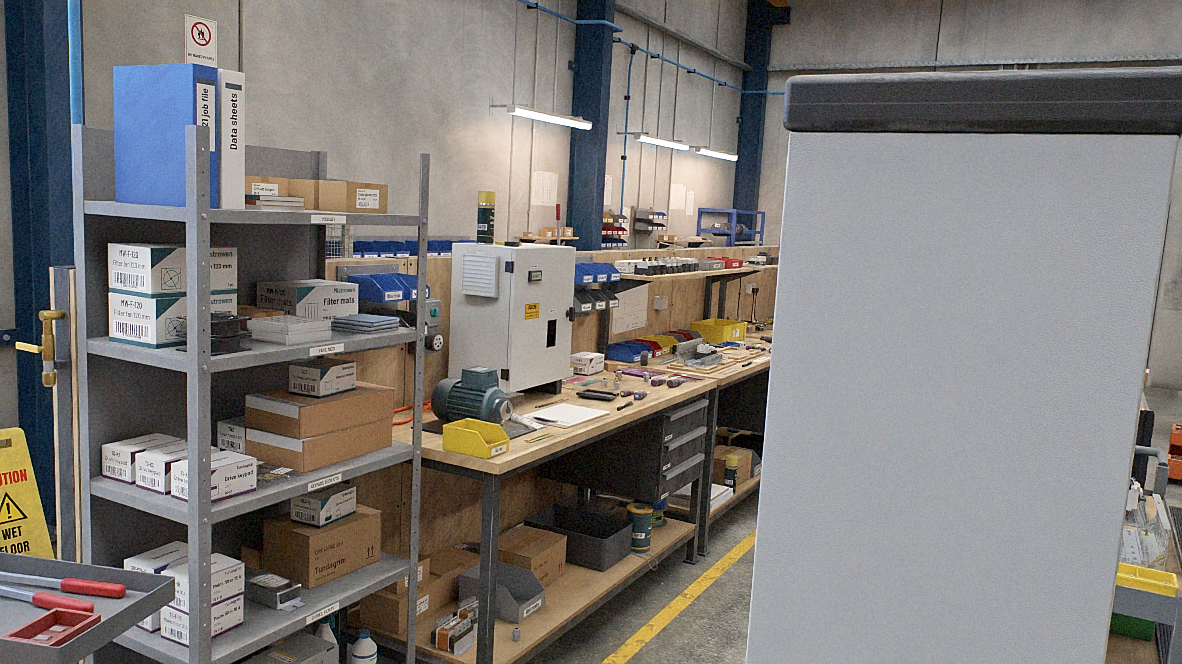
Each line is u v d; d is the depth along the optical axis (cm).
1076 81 28.0
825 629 33.9
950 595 31.6
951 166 30.3
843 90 31.5
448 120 675.9
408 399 337.3
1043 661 30.3
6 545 373.8
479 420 298.0
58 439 230.1
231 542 271.7
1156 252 27.7
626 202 947.0
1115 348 28.5
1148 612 194.5
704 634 361.9
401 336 261.9
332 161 578.8
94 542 232.8
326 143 572.6
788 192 33.0
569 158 834.7
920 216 30.9
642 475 390.3
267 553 264.8
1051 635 30.1
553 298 355.0
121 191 215.9
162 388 245.2
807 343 33.2
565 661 334.4
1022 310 29.6
